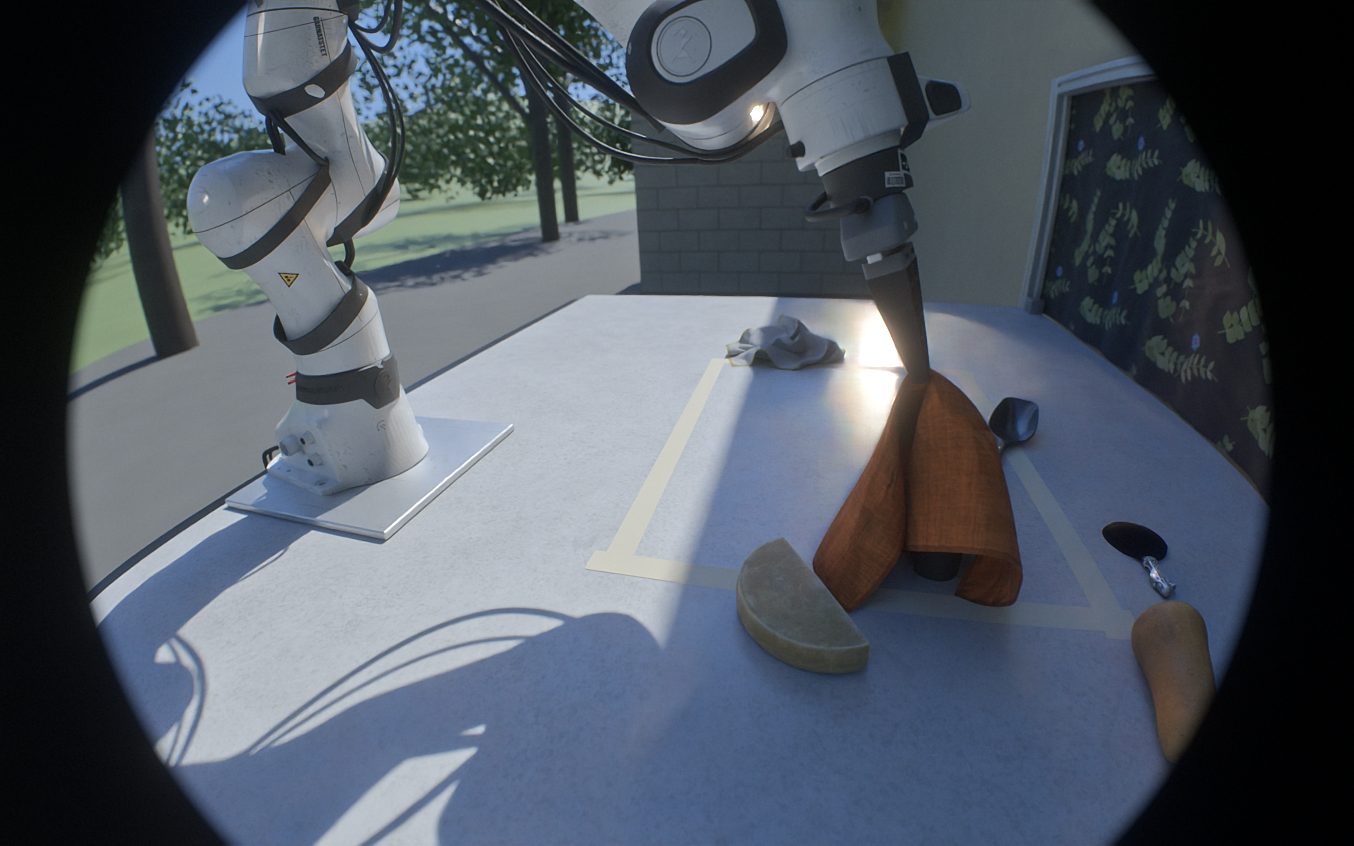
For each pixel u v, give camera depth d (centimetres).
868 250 34.1
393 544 53.5
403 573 49.3
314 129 50.2
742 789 30.2
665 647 40.5
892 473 41.3
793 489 60.0
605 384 93.3
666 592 46.0
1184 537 47.3
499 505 59.5
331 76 46.5
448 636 42.1
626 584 47.1
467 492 62.3
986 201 198.8
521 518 57.0
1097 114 97.6
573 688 37.4
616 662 39.4
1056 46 127.0
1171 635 31.3
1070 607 41.1
